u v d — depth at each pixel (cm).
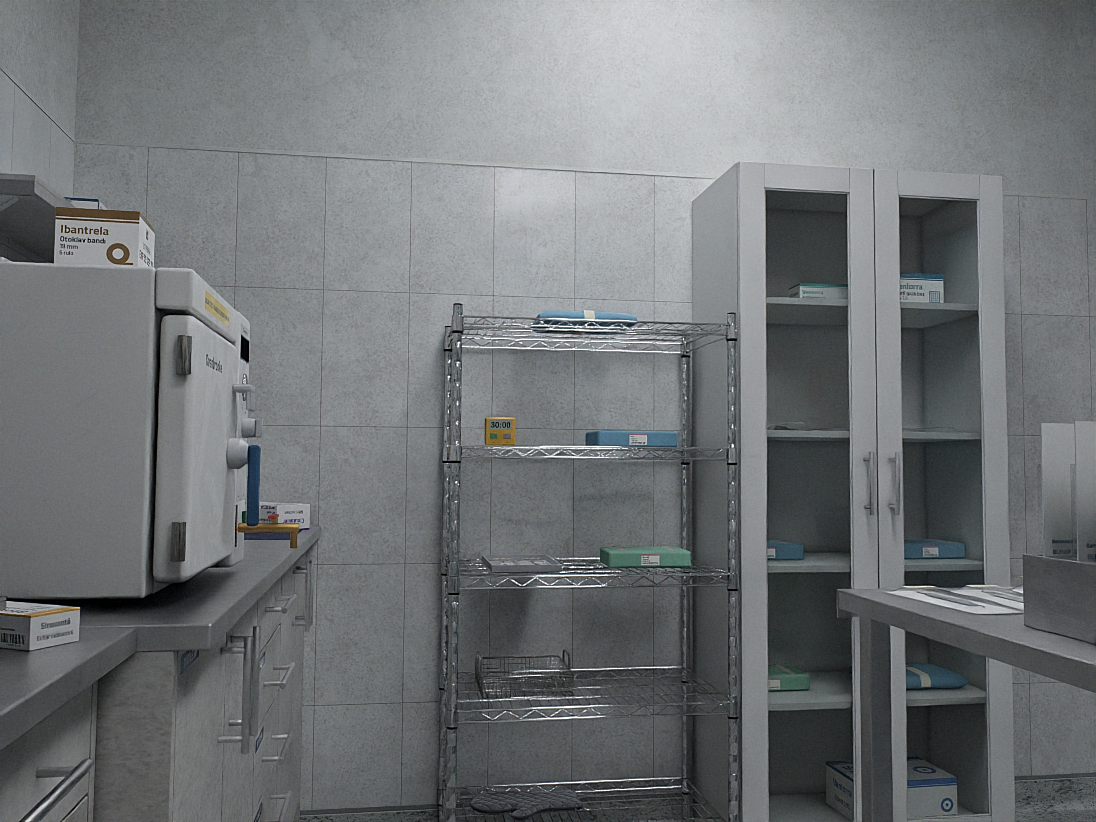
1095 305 325.0
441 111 293.5
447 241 291.4
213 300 140.6
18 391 122.5
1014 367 318.9
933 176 271.2
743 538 256.2
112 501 123.5
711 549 279.2
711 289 283.3
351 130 288.8
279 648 216.9
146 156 279.0
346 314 285.4
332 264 285.6
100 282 124.8
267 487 278.9
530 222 295.8
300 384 282.1
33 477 122.2
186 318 126.8
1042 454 119.6
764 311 260.9
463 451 288.5
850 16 316.9
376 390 285.5
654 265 301.3
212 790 137.4
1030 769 311.4
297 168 285.6
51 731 94.8
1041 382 320.1
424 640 283.4
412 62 292.9
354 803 277.6
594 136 300.7
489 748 284.6
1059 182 325.6
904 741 260.1
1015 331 319.7
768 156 309.5
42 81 250.6
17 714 75.5
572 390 294.8
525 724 286.7
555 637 289.6
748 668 254.4
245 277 281.4
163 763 110.7
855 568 260.7
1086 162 327.6
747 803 252.2
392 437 285.4
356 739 278.8
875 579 261.5
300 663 268.0
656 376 299.3
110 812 109.5
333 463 282.3
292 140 285.9
